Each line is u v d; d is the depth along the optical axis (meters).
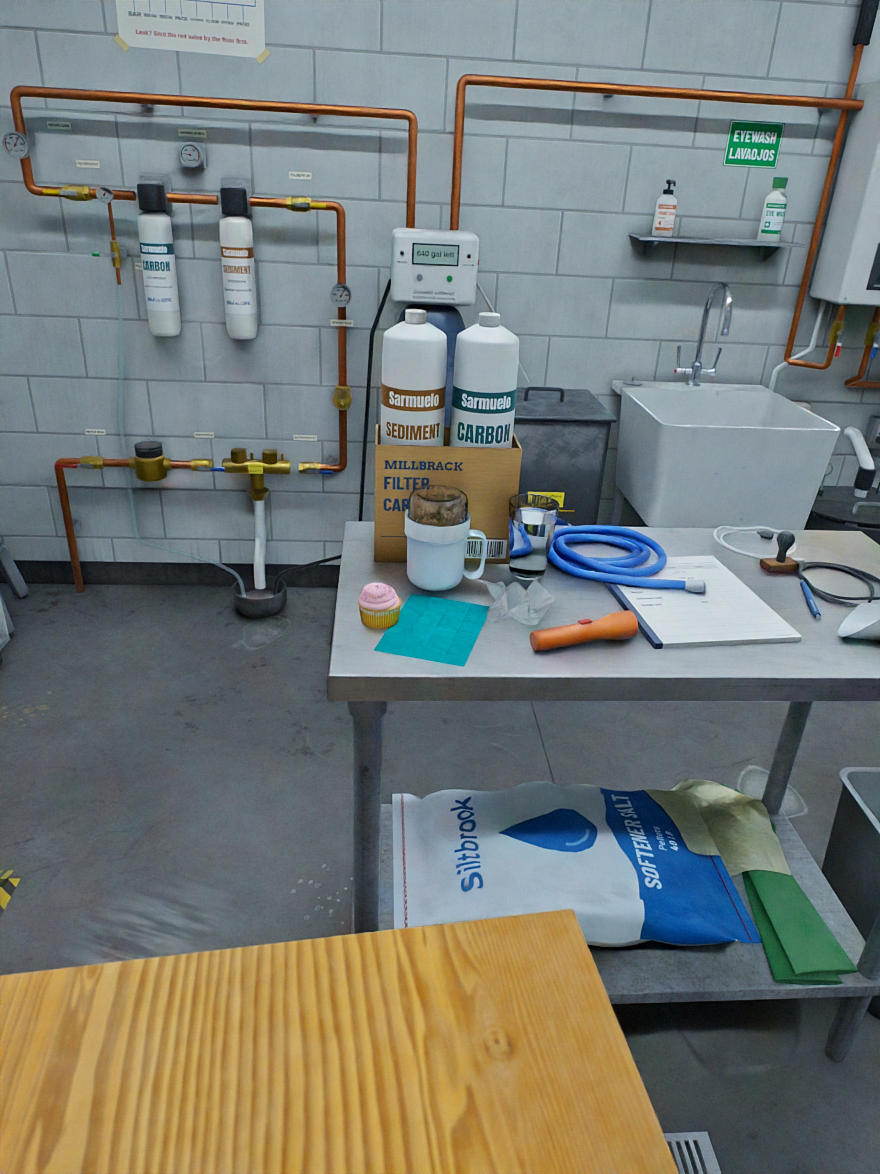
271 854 1.946
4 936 1.705
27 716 2.380
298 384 2.847
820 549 1.478
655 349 2.877
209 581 3.170
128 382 2.804
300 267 2.674
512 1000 0.538
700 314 2.832
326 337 2.781
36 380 2.780
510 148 2.557
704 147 2.594
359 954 0.564
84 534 3.046
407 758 2.293
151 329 2.637
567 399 2.707
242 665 2.681
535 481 2.596
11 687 2.506
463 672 1.049
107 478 2.954
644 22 2.429
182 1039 0.503
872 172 2.453
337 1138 0.455
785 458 2.449
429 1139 0.457
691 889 1.472
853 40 2.463
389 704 2.524
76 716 2.392
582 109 2.522
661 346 2.874
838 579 1.365
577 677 1.057
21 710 2.405
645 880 1.444
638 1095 0.485
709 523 2.545
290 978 0.544
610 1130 0.466
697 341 2.808
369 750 1.125
